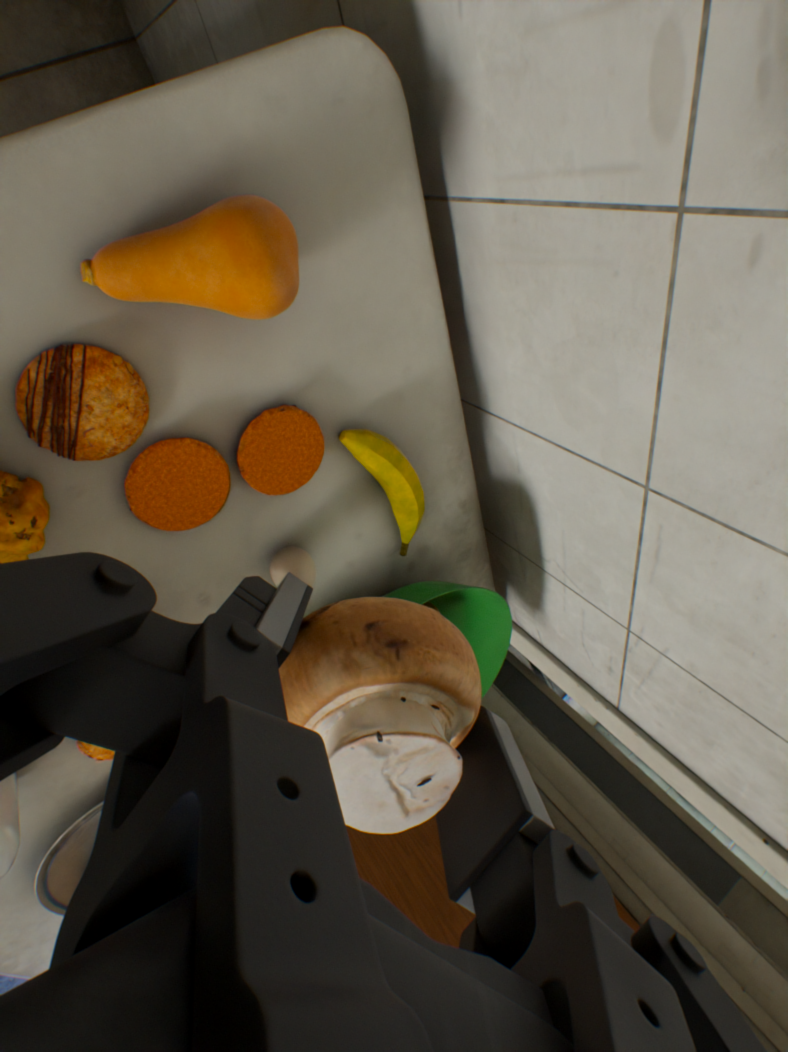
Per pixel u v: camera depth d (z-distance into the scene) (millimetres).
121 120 272
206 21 571
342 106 329
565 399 427
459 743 116
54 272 286
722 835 3168
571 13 265
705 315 293
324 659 98
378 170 360
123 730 66
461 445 540
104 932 51
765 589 363
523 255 380
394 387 457
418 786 101
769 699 419
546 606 667
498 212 377
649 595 476
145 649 66
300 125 320
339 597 543
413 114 392
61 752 436
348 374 424
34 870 480
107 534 372
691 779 580
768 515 329
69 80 748
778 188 234
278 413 390
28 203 267
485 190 375
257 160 316
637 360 348
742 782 516
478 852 92
